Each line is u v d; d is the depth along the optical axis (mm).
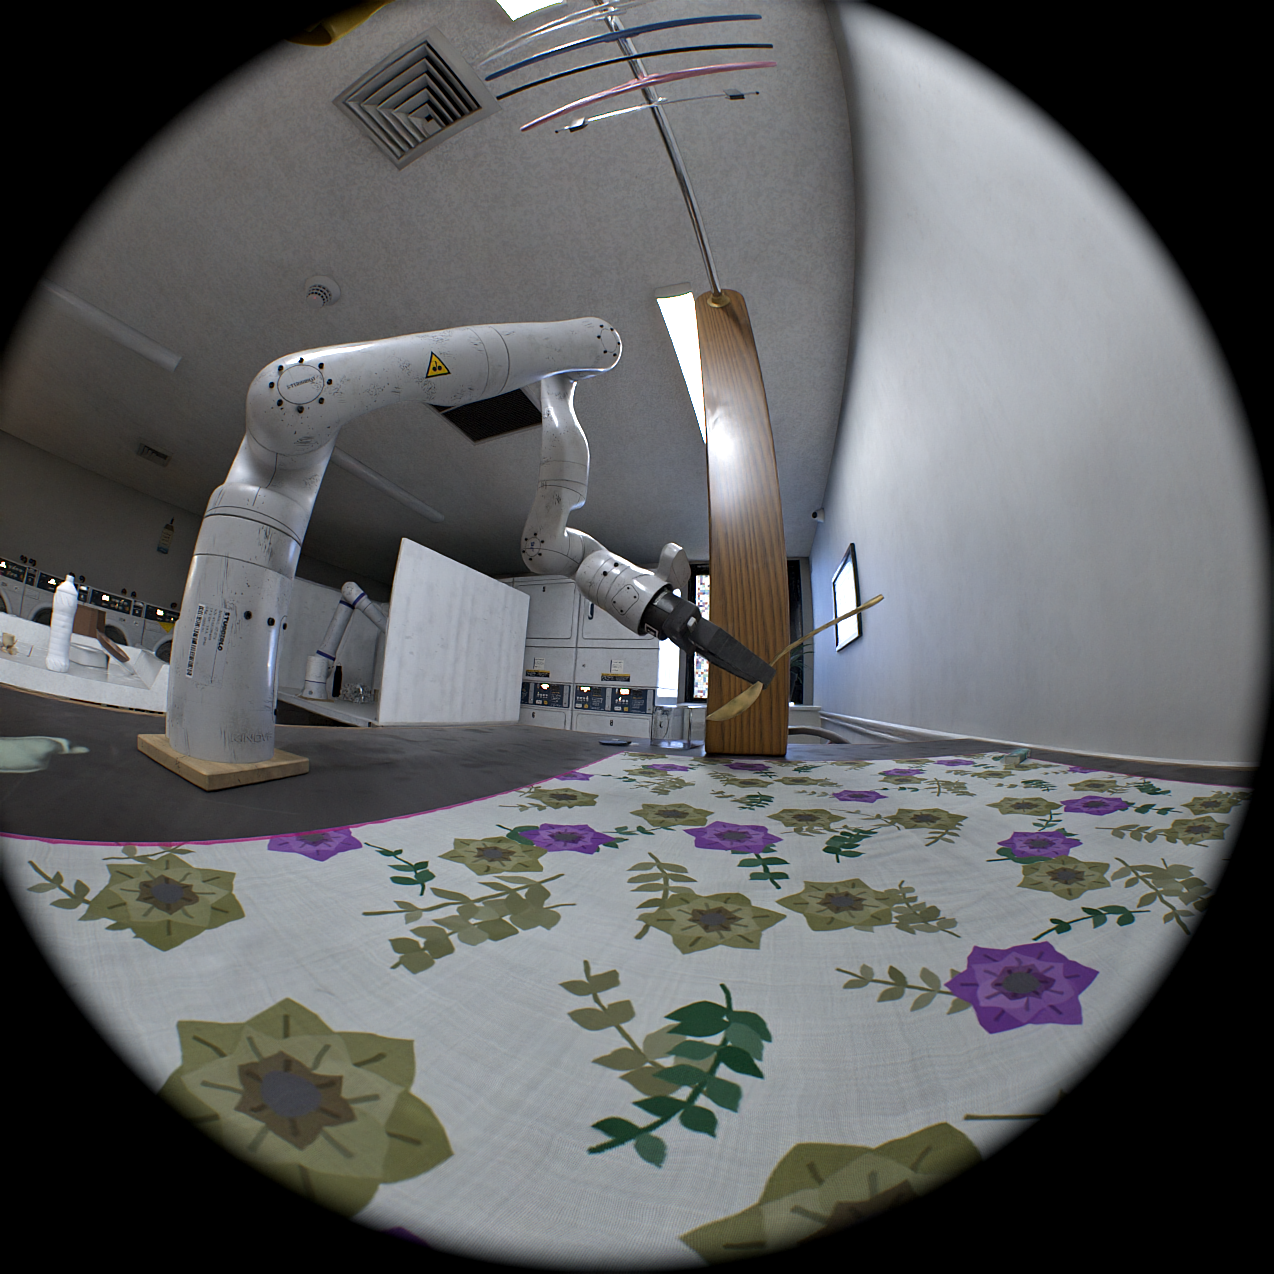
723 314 795
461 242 944
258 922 70
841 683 2178
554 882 158
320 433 244
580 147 618
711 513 704
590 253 1032
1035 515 396
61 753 71
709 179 702
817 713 2956
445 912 116
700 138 561
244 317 980
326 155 443
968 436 572
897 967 73
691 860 190
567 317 1340
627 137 581
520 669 3003
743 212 802
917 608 991
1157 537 143
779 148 539
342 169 521
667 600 458
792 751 637
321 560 4727
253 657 208
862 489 1525
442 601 2242
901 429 950
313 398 226
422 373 302
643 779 410
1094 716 255
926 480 839
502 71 177
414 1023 56
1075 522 297
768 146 542
